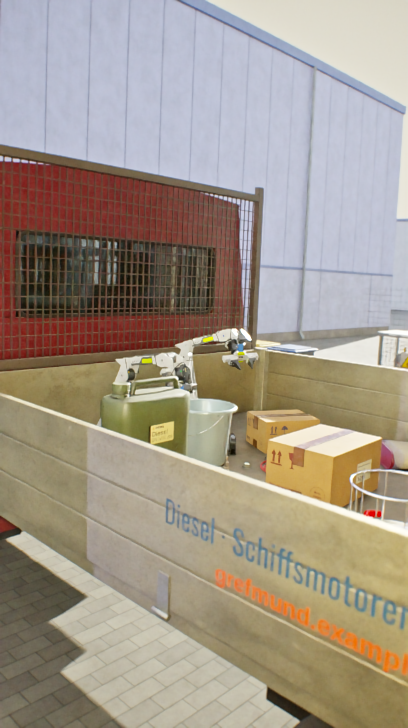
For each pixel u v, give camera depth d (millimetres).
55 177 2760
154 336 3337
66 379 2813
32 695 2457
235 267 3751
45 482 1916
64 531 1857
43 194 2655
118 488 1636
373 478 2409
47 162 2628
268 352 3794
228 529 1350
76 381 2855
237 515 1327
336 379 3454
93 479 1719
